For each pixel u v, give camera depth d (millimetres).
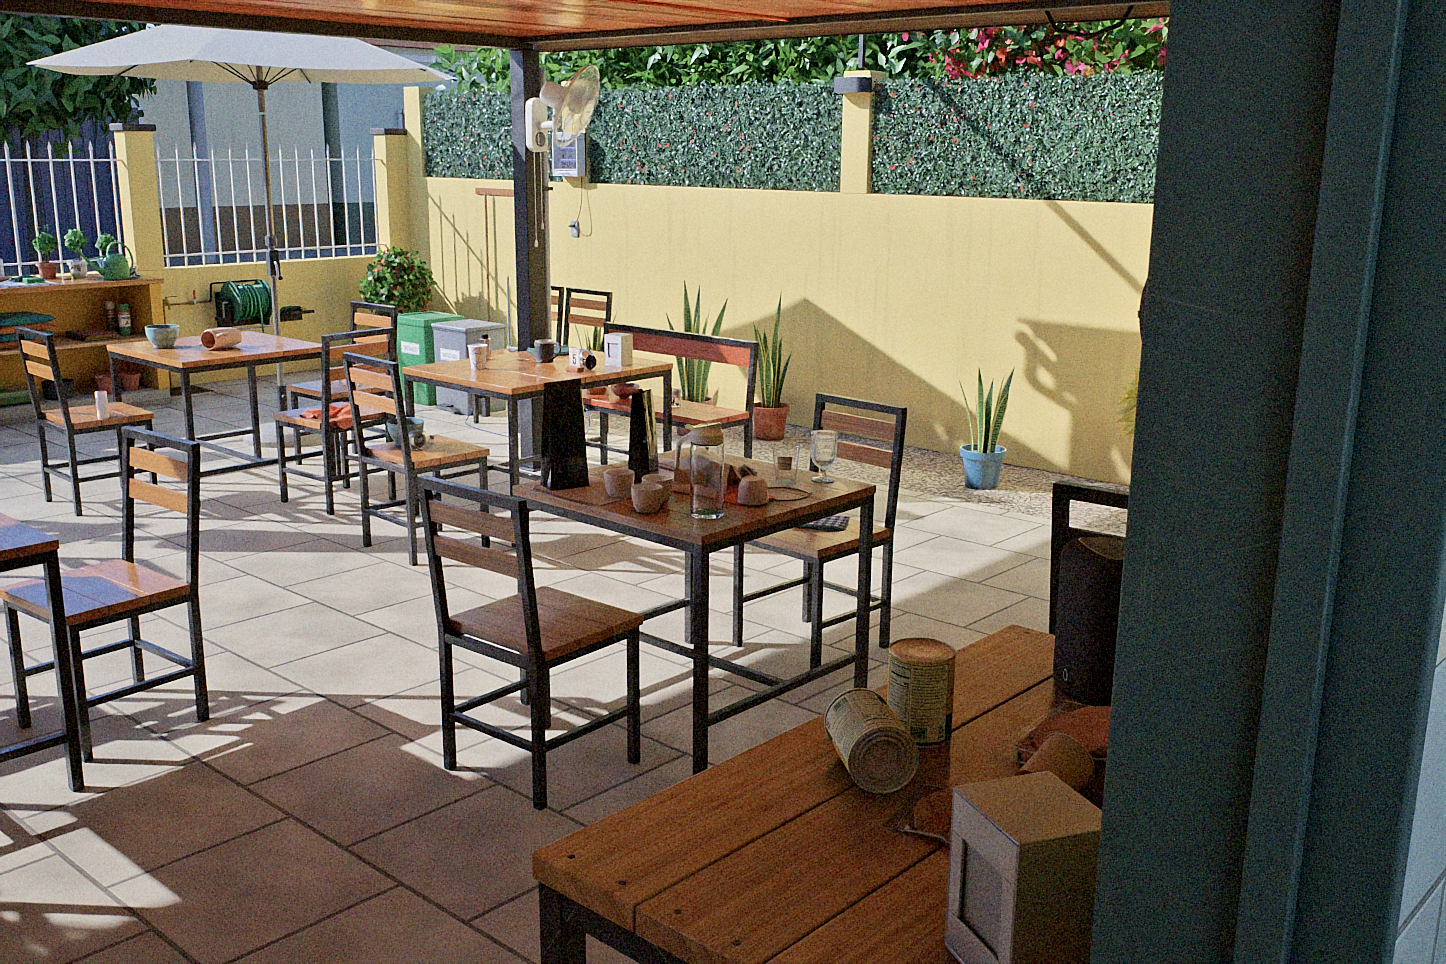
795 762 1468
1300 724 675
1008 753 1495
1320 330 636
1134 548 732
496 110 10254
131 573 4192
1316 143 634
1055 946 1043
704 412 6796
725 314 8997
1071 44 7498
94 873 3339
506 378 6115
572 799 3738
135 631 4393
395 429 5914
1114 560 1572
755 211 8672
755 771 1446
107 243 9170
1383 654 654
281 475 6741
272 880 3315
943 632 5051
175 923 3129
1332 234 625
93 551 5947
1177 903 752
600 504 3980
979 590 5533
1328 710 677
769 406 8278
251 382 7594
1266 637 691
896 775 1399
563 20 6011
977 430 7166
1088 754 1364
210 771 3885
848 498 4156
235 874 3341
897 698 1507
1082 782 1363
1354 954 689
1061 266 7309
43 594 3992
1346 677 668
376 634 4977
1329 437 642
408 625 5072
